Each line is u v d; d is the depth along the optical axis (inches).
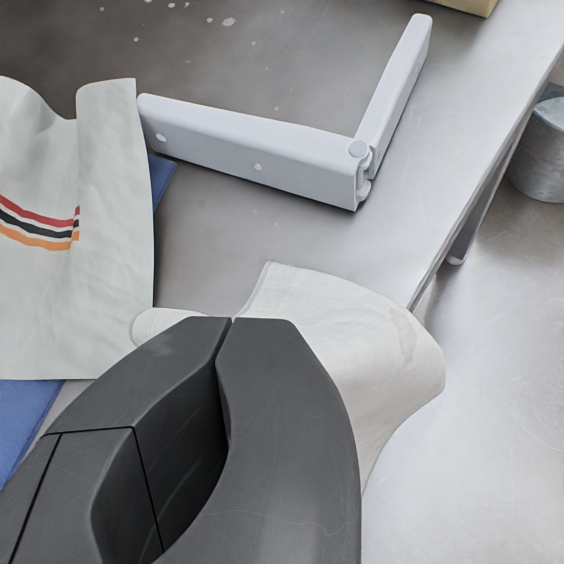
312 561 3.46
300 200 13.24
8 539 3.71
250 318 6.04
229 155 12.77
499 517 38.86
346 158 11.56
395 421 13.45
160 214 13.60
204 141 12.70
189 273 12.96
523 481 39.41
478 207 36.54
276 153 11.94
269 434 4.28
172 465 5.16
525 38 13.91
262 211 13.27
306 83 14.36
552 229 45.28
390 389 10.77
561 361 41.77
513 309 43.48
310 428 4.32
